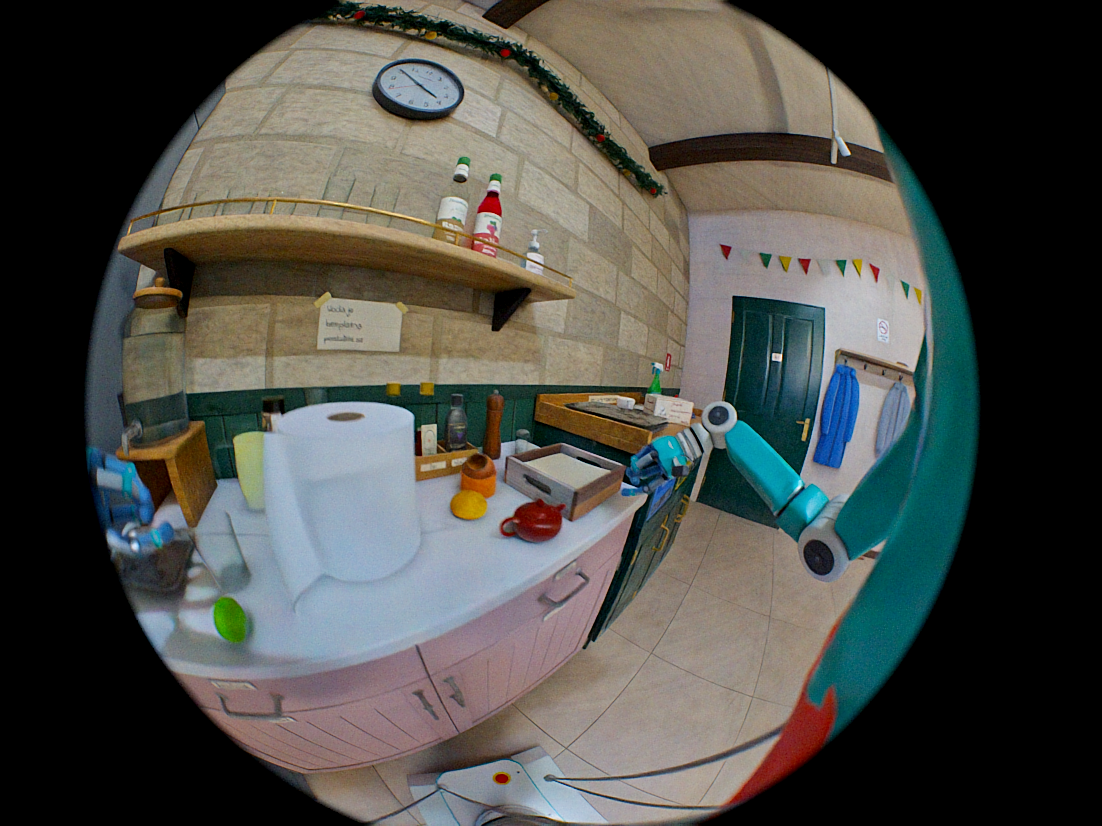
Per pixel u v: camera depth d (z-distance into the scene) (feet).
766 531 5.315
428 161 1.628
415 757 0.807
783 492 0.815
